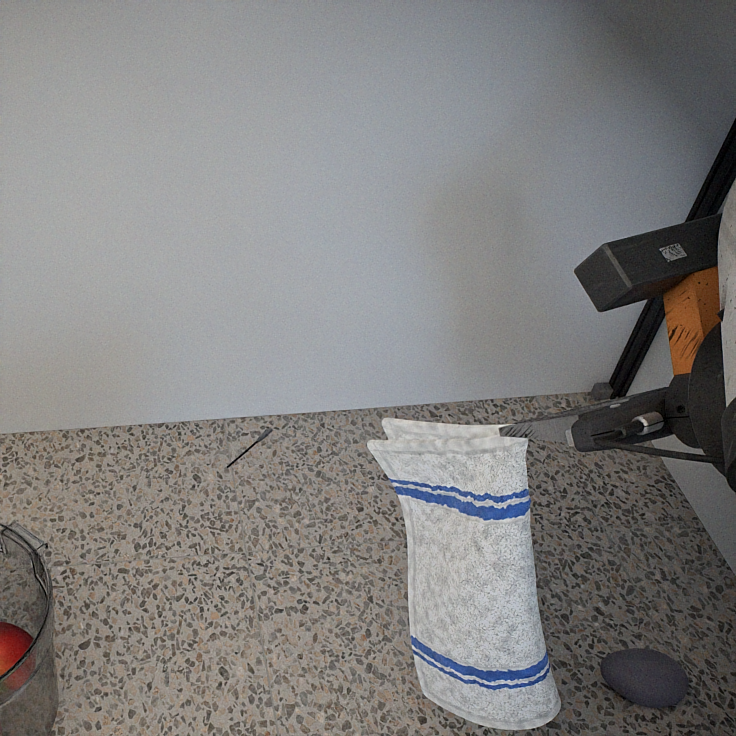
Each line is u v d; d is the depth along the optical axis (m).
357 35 0.963
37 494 1.246
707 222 0.560
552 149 1.077
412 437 0.792
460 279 1.196
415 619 0.902
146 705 1.038
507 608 0.787
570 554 1.172
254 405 1.325
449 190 1.101
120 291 1.161
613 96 1.040
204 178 1.060
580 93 1.033
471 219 1.133
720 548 1.171
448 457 0.775
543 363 1.316
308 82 0.992
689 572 1.153
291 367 1.278
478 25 0.969
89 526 1.209
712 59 1.024
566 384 1.350
